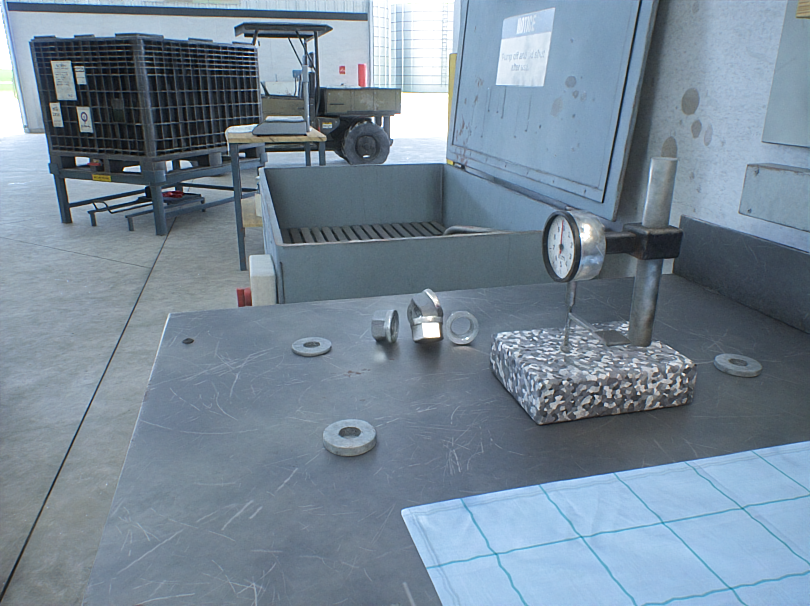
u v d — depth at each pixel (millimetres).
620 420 525
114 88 4679
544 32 1263
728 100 856
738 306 794
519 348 568
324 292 954
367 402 553
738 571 363
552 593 347
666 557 373
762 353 657
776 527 398
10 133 14068
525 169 1338
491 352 605
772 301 753
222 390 573
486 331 711
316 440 494
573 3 1156
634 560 370
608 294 837
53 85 4958
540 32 1280
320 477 448
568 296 544
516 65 1390
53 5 13500
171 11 14084
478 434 504
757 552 377
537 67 1292
